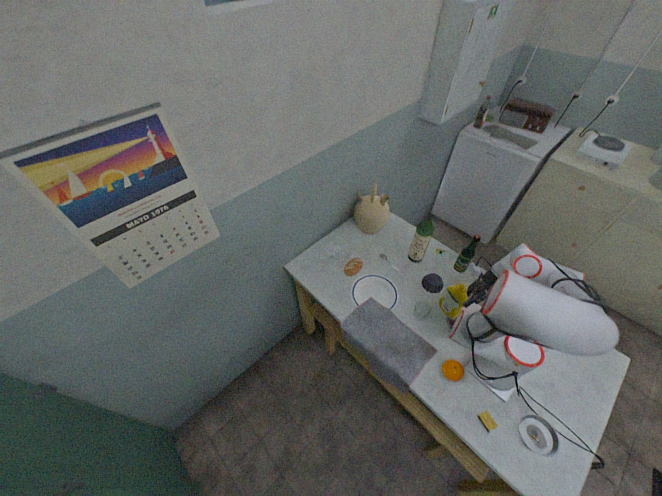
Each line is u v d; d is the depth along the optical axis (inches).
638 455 58.69
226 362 63.23
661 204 60.06
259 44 30.67
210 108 30.81
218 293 48.49
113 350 39.71
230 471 58.82
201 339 52.29
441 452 51.02
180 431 63.65
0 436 25.36
